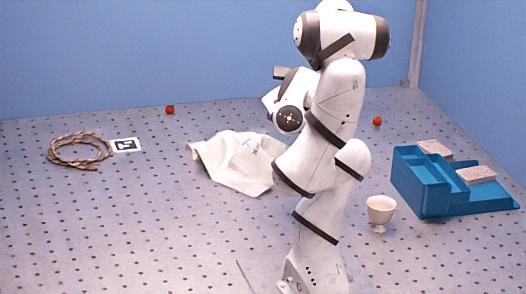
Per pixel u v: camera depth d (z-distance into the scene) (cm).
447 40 367.7
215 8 358.7
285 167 252.5
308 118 249.4
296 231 266.6
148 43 357.0
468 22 352.2
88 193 313.4
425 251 294.7
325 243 264.8
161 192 316.2
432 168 316.3
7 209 302.8
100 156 334.0
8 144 337.9
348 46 244.5
